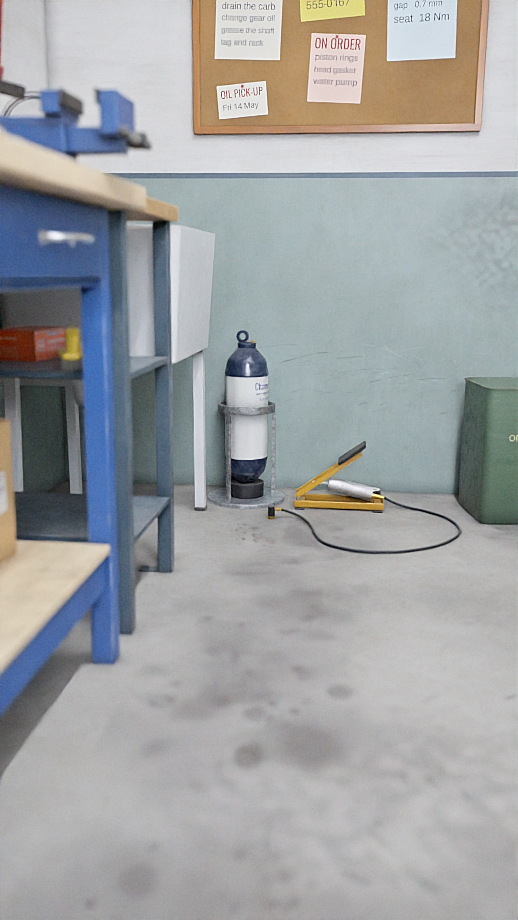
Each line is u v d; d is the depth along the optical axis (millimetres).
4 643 1218
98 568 1619
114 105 1373
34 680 1646
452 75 2763
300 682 1646
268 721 1503
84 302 1568
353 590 2121
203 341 2602
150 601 2039
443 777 1344
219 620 1932
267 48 2809
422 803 1278
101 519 1650
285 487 3116
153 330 2199
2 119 1417
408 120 2804
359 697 1591
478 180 2830
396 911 1065
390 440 3038
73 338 1769
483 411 2648
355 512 2806
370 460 3060
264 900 1080
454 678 1669
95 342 1581
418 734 1467
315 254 2937
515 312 2901
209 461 3129
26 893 1090
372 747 1425
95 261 1501
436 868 1141
